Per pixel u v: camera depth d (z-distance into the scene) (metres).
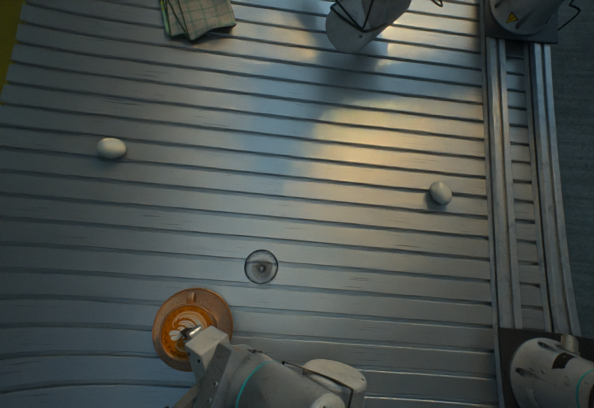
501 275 0.793
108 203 0.793
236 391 0.514
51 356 0.708
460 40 0.971
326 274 0.794
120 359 0.716
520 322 0.773
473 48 0.969
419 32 0.963
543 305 0.823
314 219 0.819
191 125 0.846
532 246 0.858
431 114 0.912
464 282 0.821
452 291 0.814
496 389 0.776
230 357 0.526
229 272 0.774
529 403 0.711
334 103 0.892
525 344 0.751
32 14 0.861
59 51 0.860
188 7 0.886
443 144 0.895
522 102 0.946
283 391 0.483
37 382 0.697
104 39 0.868
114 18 0.882
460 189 0.873
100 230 0.767
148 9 0.896
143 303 0.754
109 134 0.815
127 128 0.823
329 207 0.829
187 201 0.799
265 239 0.809
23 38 0.846
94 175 0.791
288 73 0.896
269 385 0.497
